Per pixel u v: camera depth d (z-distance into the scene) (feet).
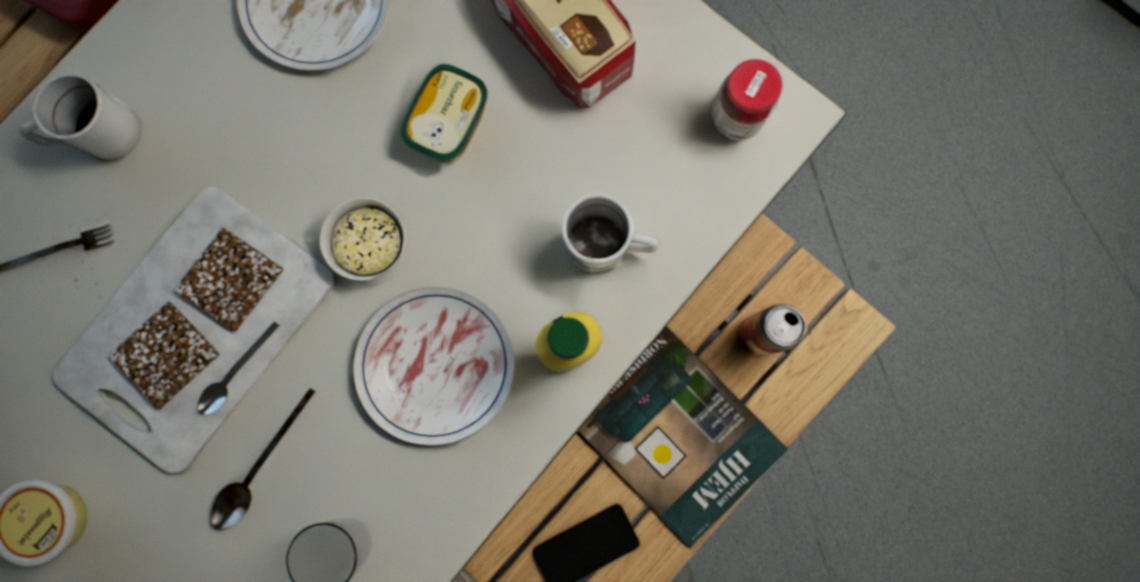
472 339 3.249
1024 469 5.561
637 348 3.257
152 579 3.150
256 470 3.165
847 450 5.583
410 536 3.165
